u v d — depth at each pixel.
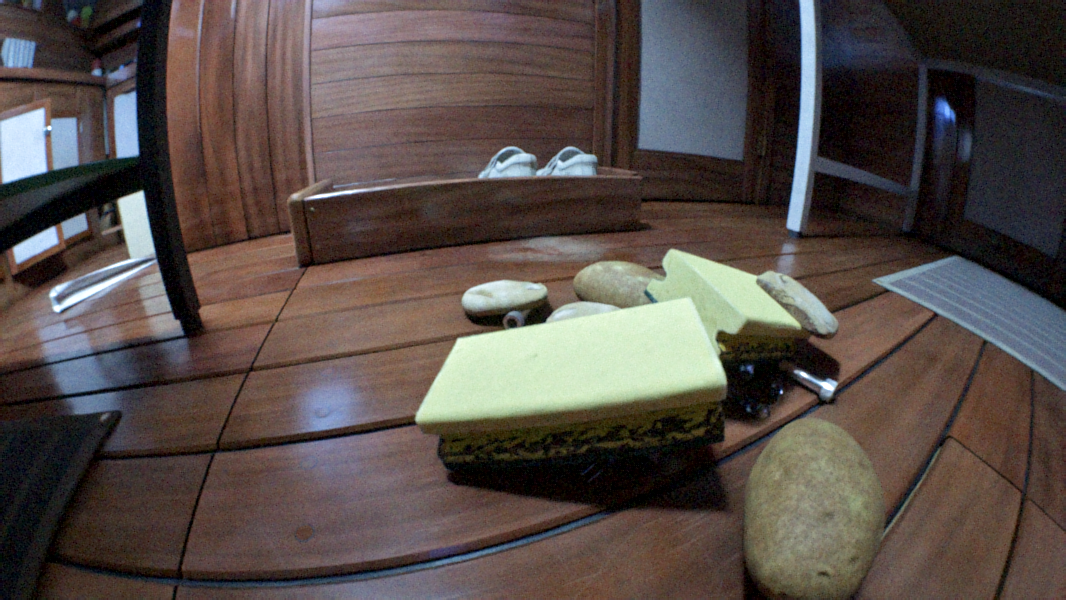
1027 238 0.652
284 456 0.197
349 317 0.382
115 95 0.861
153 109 0.220
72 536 0.078
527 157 0.666
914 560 0.109
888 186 0.938
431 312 0.396
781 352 0.277
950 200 1.010
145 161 0.239
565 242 0.661
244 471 0.179
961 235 0.990
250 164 0.702
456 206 0.610
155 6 0.162
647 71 0.985
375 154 0.821
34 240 0.498
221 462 0.181
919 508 0.138
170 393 0.232
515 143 0.940
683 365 0.162
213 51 0.533
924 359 0.292
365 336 0.345
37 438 0.116
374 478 0.193
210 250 0.713
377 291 0.450
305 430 0.221
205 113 0.594
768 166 1.289
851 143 1.442
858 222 1.300
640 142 1.080
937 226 1.089
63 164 0.645
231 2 0.492
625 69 0.951
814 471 0.115
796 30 1.078
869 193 1.423
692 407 0.169
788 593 0.088
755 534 0.113
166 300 0.426
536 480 0.200
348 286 0.465
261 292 0.450
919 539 0.120
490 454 0.188
